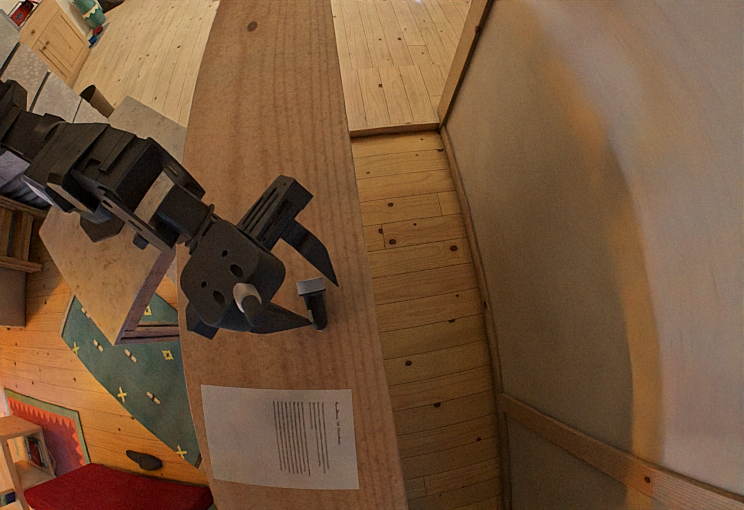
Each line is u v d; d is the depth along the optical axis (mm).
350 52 1513
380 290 1260
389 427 283
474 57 926
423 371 1182
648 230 395
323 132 363
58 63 1246
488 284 1185
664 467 289
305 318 296
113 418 1041
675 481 242
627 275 458
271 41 408
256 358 296
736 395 184
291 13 428
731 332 216
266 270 137
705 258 274
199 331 210
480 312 1246
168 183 527
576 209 600
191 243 188
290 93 379
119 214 161
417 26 1594
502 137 884
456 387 1166
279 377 292
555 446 696
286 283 317
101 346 1128
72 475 701
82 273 474
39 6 814
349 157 355
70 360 1092
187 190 193
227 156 353
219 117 368
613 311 502
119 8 1803
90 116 1120
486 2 700
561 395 692
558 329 715
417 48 1536
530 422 839
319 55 398
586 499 498
